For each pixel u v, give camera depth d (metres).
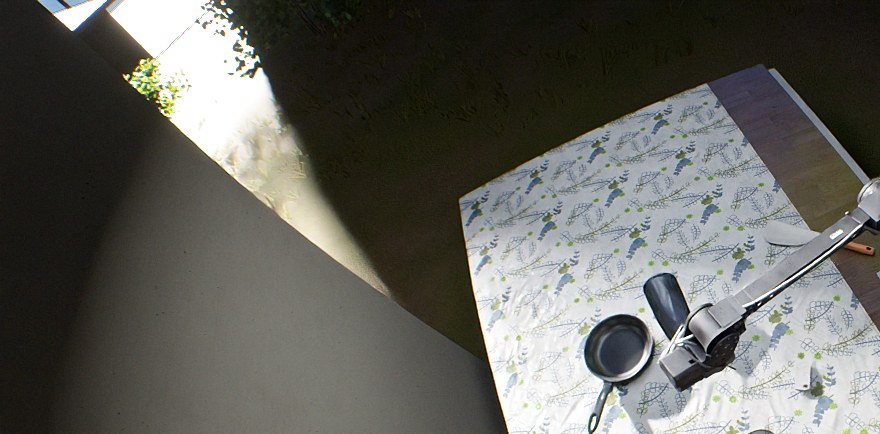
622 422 1.287
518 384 1.332
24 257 0.216
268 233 0.877
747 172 1.605
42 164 0.240
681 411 1.297
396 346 1.368
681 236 1.511
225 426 0.591
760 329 1.384
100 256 0.356
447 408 1.536
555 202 1.585
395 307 1.449
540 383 1.332
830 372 1.332
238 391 0.655
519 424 1.286
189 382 0.527
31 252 0.227
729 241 1.499
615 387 1.325
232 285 0.709
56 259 0.269
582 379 1.335
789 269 0.838
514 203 1.594
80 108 0.302
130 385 0.387
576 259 1.490
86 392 0.299
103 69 0.342
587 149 1.678
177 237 0.555
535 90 3.011
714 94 1.769
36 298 0.232
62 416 0.251
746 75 1.809
